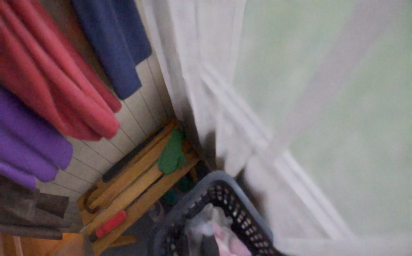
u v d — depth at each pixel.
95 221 0.810
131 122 0.865
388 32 0.078
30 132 0.393
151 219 1.242
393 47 0.080
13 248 1.017
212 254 0.543
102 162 0.871
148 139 0.981
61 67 0.363
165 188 0.897
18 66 0.255
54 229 0.649
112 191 0.880
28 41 0.260
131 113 0.826
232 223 0.719
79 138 0.552
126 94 0.597
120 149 0.926
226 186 0.606
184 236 0.624
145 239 1.181
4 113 0.309
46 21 0.314
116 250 1.135
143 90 0.794
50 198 0.667
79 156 0.716
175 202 1.268
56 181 0.676
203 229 0.593
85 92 0.456
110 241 0.775
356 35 0.177
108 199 0.862
